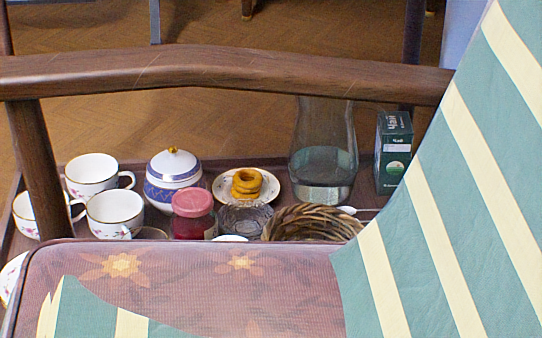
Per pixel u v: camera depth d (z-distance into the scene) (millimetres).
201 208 1287
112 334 810
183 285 871
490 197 702
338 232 1368
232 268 897
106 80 858
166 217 1437
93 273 879
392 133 1418
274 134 1880
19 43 2233
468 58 793
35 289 868
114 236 1338
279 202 1471
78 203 1467
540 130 648
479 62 768
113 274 878
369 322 826
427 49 2209
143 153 1819
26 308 848
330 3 2435
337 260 914
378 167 1465
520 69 696
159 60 868
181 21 2337
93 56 881
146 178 1411
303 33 2279
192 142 1854
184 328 826
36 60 880
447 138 799
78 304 842
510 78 710
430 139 836
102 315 831
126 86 863
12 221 1418
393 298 816
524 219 645
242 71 867
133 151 1825
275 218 1348
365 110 1963
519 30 708
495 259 673
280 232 1356
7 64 875
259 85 874
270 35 2269
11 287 1256
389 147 1432
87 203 1362
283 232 1367
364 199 1479
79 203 1467
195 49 887
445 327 725
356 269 885
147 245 927
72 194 1434
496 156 707
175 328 825
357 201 1474
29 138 903
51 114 1946
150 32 2283
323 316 850
